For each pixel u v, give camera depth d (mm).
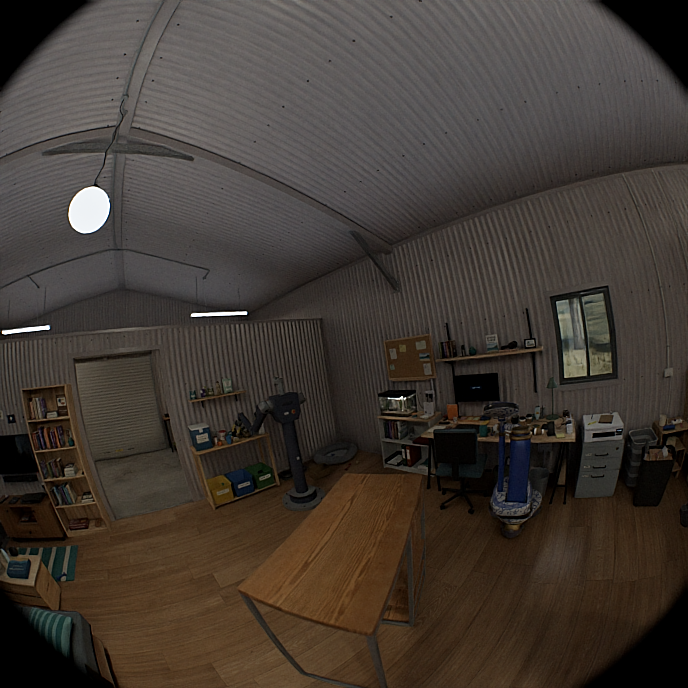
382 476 1419
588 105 767
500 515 1464
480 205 2443
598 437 1441
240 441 2979
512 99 1082
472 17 515
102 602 580
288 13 619
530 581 897
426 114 1449
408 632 826
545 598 683
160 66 752
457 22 592
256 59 956
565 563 874
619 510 982
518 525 1396
